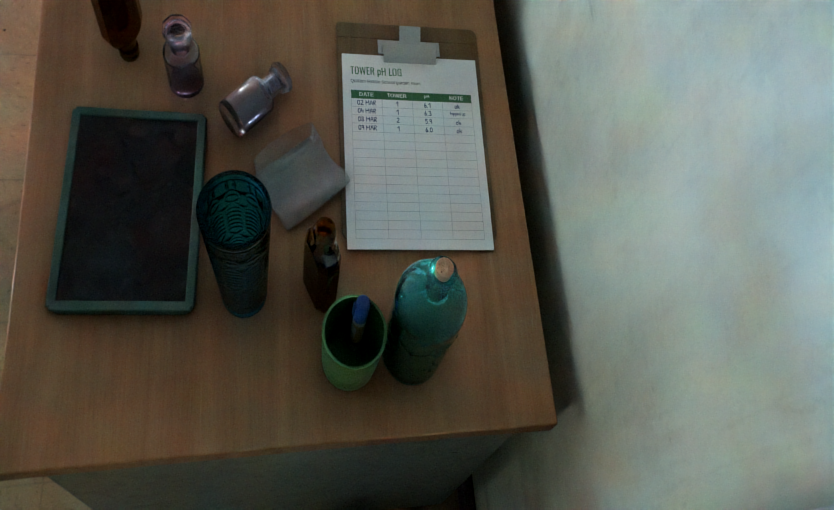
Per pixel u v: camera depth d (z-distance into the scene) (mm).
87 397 883
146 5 1092
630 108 845
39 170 974
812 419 572
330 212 1022
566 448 1058
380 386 946
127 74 1046
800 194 578
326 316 867
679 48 742
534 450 1192
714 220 689
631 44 839
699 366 719
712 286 695
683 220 741
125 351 909
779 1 597
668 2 760
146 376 902
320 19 1136
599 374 942
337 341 952
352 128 1072
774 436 615
